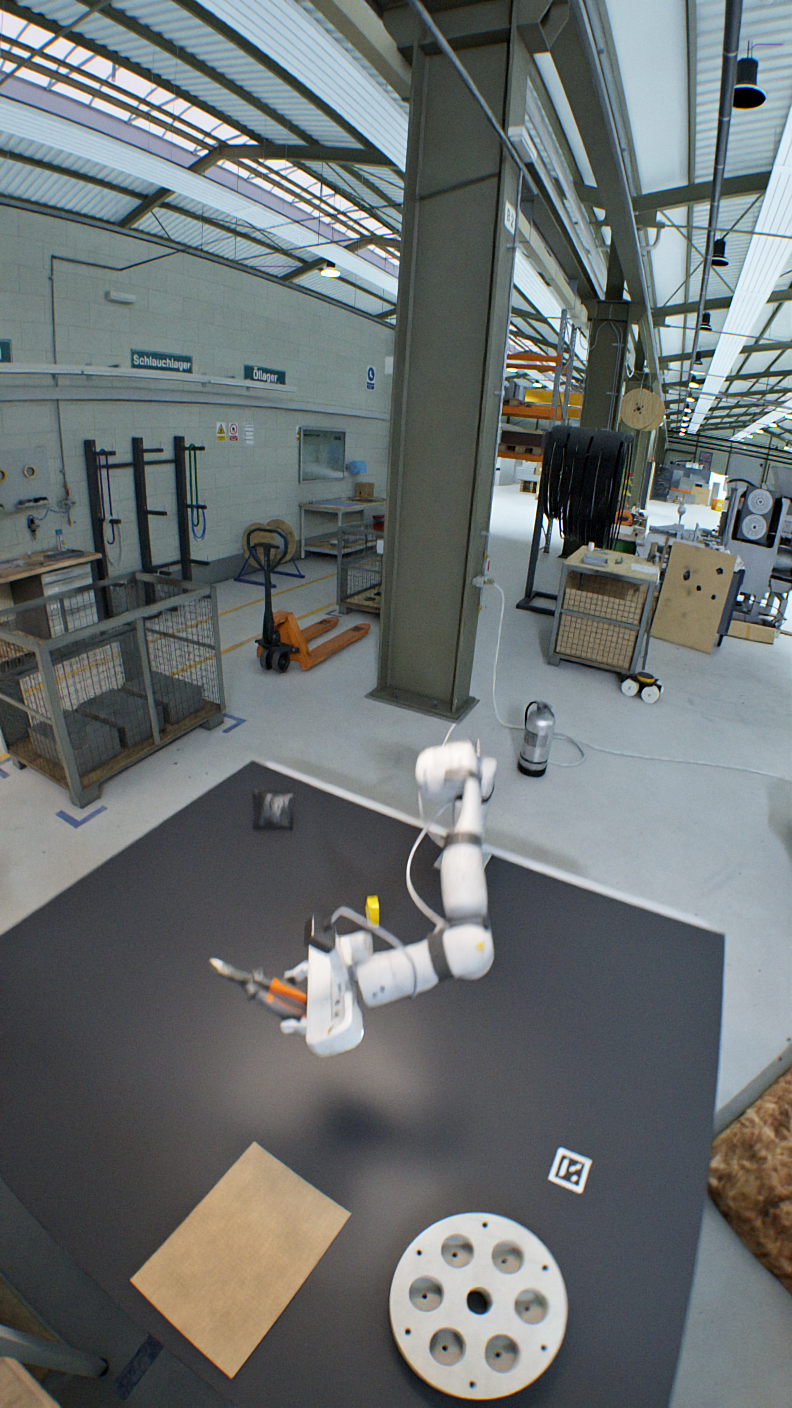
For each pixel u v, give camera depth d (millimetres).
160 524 5914
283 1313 571
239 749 3440
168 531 6053
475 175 2584
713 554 5621
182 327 5251
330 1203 724
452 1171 785
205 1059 935
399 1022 1052
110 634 3543
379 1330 561
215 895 1324
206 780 3112
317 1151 803
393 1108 885
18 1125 747
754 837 2897
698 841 2859
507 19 2059
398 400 3325
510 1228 669
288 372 7032
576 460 5646
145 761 3231
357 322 8044
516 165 2434
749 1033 1786
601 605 4653
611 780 3385
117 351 4671
